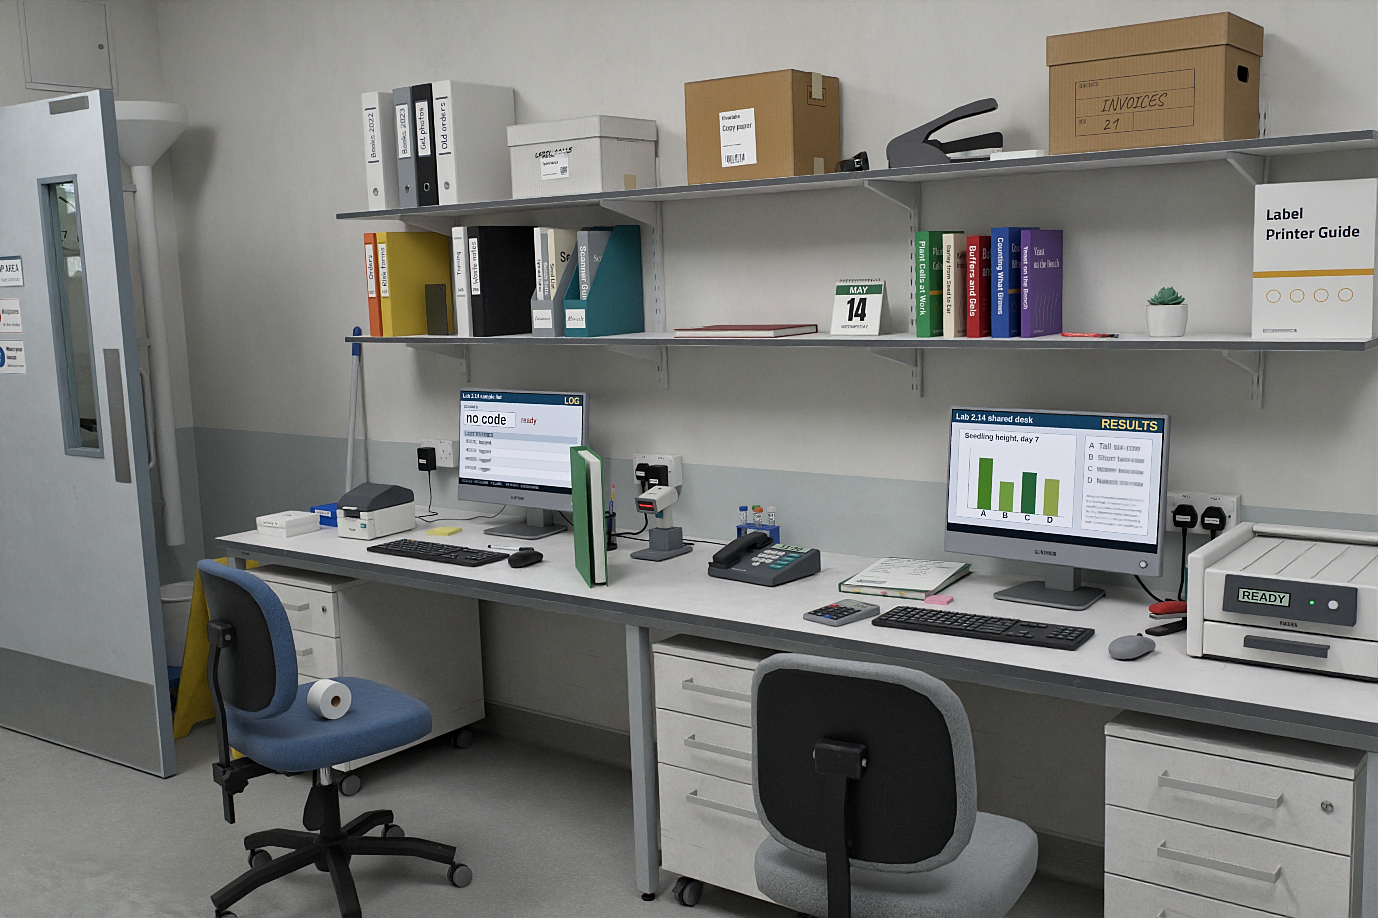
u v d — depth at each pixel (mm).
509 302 3940
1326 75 2698
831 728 2174
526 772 4090
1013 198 3127
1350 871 2254
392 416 4551
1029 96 3071
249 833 3710
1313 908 2297
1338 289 2568
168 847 3637
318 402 4782
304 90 4598
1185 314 2789
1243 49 2635
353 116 4466
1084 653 2583
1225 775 2357
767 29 3464
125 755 4239
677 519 3860
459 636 4226
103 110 3852
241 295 4970
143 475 4017
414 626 4075
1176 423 2971
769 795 2286
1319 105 2713
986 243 3008
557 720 4267
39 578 4394
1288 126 2753
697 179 3347
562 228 3790
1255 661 2464
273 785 4057
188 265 5146
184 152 5063
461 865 3346
